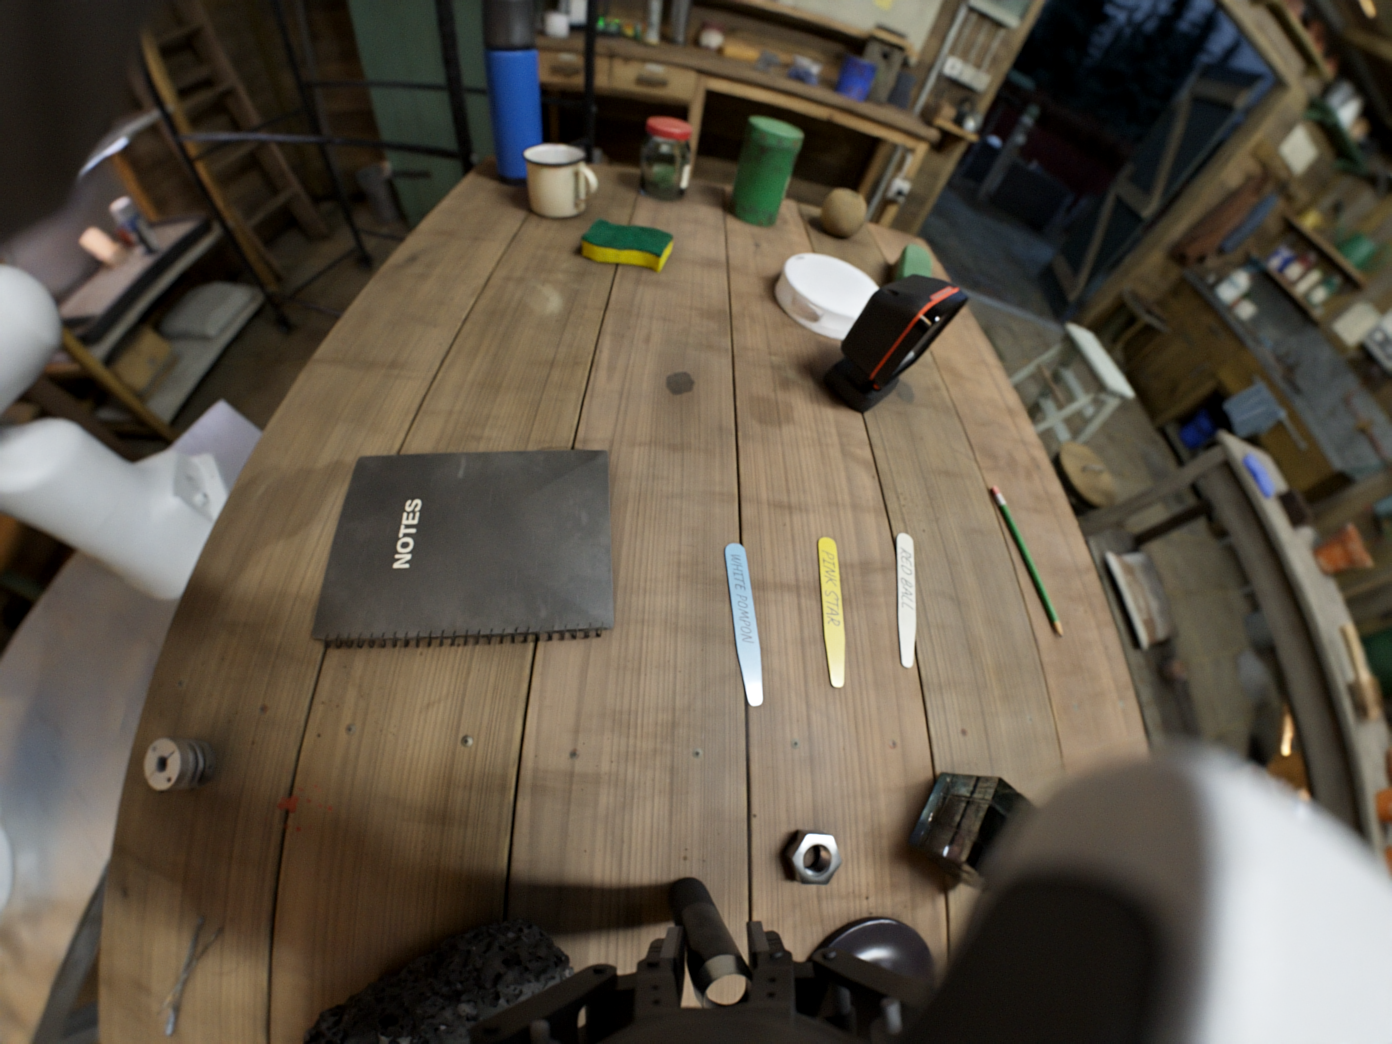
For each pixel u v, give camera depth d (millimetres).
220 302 1095
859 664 301
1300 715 511
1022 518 415
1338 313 1259
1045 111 4969
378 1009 111
